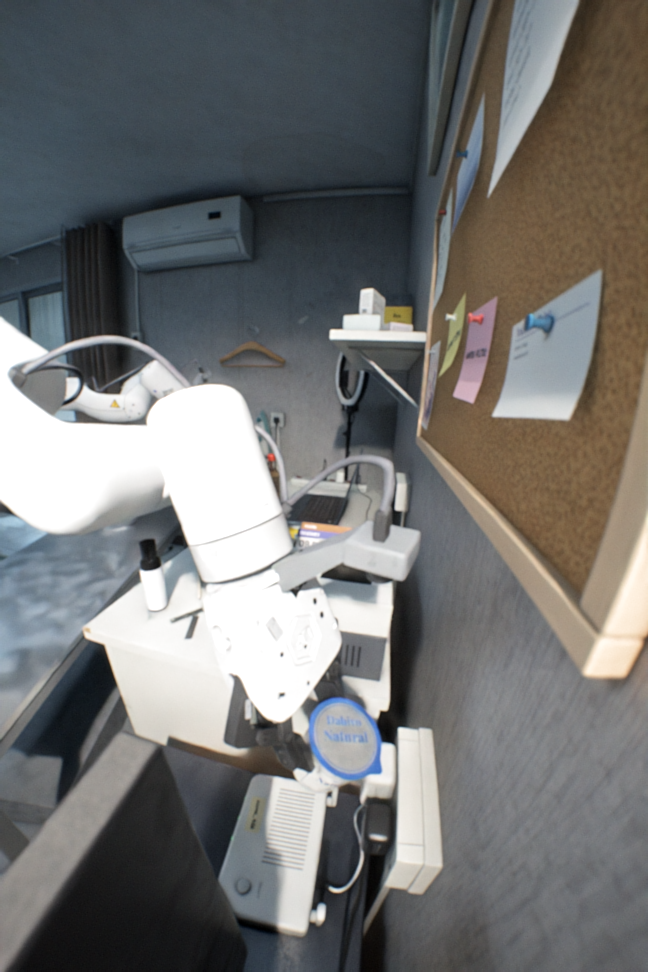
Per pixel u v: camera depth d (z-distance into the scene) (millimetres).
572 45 91
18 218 1542
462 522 291
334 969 240
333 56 757
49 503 161
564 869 77
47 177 1238
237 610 196
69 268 1735
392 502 1528
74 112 905
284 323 1791
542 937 79
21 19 663
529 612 148
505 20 152
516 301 166
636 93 65
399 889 265
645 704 68
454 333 329
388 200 1498
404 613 637
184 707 529
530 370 144
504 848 114
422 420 520
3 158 1069
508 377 172
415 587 534
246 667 195
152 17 651
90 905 65
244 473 206
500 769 142
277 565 209
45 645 513
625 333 80
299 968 240
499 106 168
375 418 1849
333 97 923
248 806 389
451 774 212
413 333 596
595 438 96
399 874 190
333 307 1716
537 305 140
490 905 109
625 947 57
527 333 150
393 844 206
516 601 164
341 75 825
